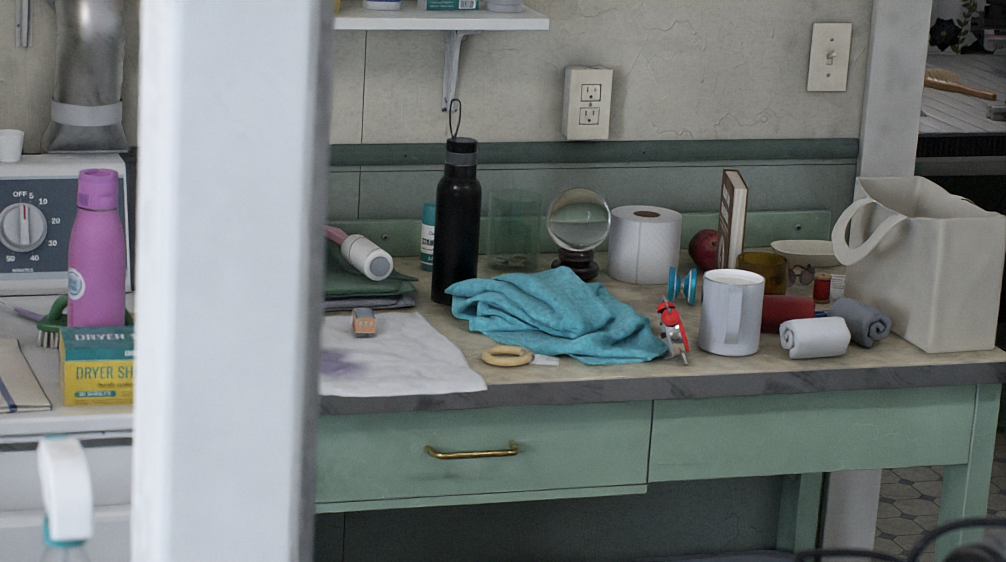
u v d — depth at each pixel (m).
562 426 3.272
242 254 1.565
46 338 3.174
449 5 3.611
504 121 3.792
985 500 3.517
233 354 1.582
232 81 1.531
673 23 3.834
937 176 6.352
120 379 2.959
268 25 1.528
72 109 3.475
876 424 3.427
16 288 3.402
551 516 4.011
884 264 3.557
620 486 3.328
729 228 3.609
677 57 3.852
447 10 3.612
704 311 3.370
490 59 3.756
